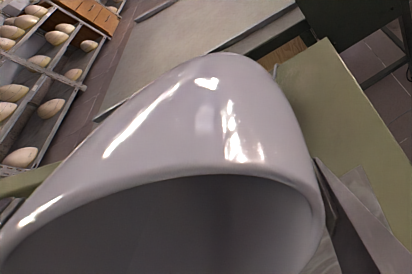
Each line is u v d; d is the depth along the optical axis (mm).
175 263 95
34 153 1919
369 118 370
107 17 3368
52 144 2094
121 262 85
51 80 2809
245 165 60
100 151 57
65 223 73
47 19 2876
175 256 97
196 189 122
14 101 2044
